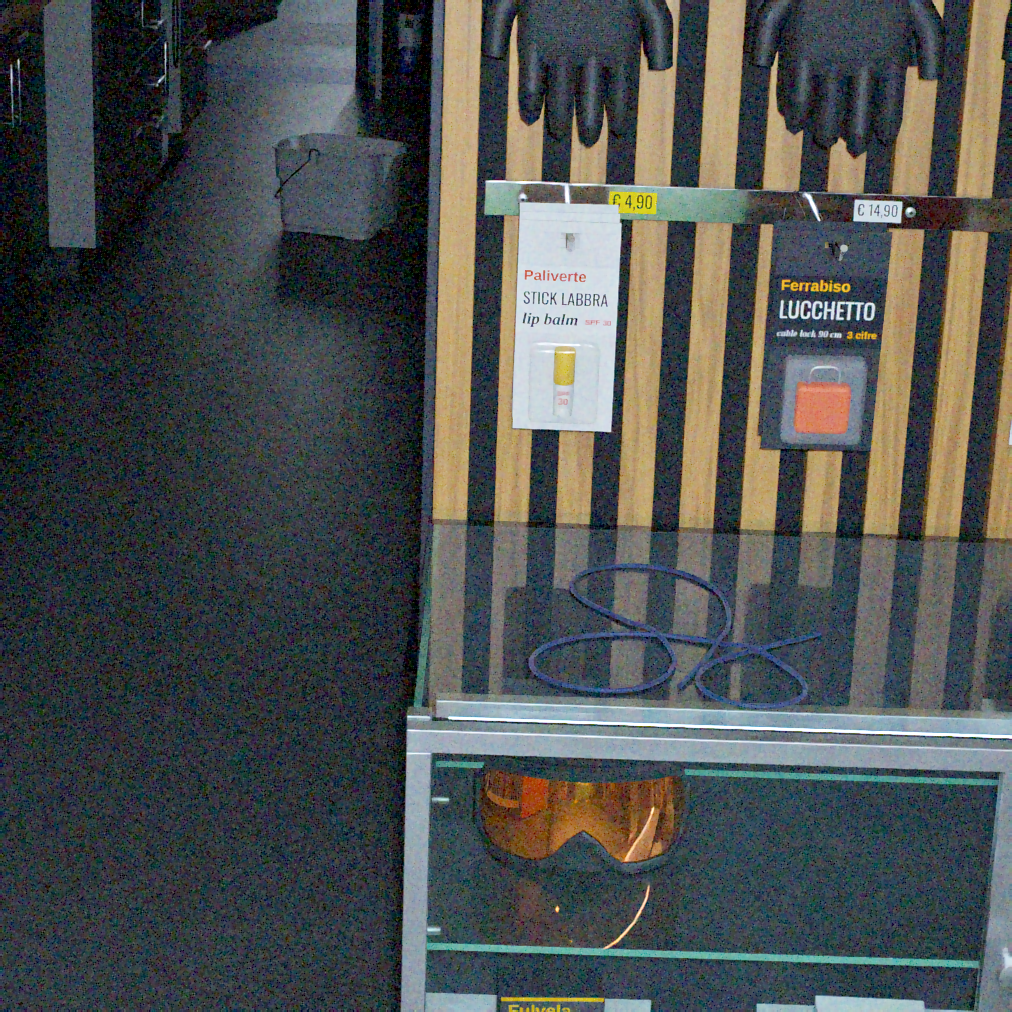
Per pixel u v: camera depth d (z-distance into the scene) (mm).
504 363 2170
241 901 3598
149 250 7442
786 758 1787
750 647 1902
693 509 2212
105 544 5004
